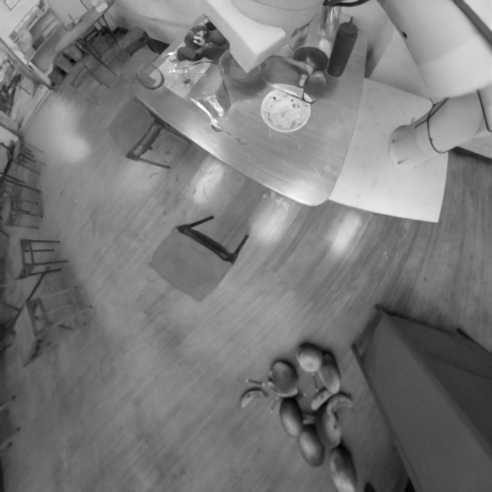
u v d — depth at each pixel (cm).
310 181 31.3
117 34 275.3
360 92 41.1
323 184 29.9
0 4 100.2
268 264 54.7
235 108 48.4
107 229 75.9
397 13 8.6
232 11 15.0
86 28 133.5
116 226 78.7
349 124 36.8
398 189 26.3
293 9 11.9
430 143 19.6
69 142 140.7
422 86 40.0
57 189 99.1
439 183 19.0
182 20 134.0
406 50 37.9
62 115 174.6
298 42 51.7
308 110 37.8
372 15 50.9
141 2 149.7
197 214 84.4
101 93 180.7
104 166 116.2
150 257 62.4
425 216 15.4
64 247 51.6
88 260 49.4
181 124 48.8
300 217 71.4
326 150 34.7
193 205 88.8
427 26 6.1
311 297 29.5
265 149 39.0
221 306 34.0
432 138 19.3
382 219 50.7
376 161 34.7
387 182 29.4
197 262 36.8
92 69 224.2
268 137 40.8
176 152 116.2
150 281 46.9
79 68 146.3
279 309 27.7
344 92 42.7
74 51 243.8
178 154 114.9
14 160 79.1
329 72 46.9
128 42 145.9
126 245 67.7
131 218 84.2
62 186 102.2
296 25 14.4
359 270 32.6
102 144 132.1
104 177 109.0
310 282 38.4
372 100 46.6
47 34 208.1
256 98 48.9
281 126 40.4
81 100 183.2
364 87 50.4
